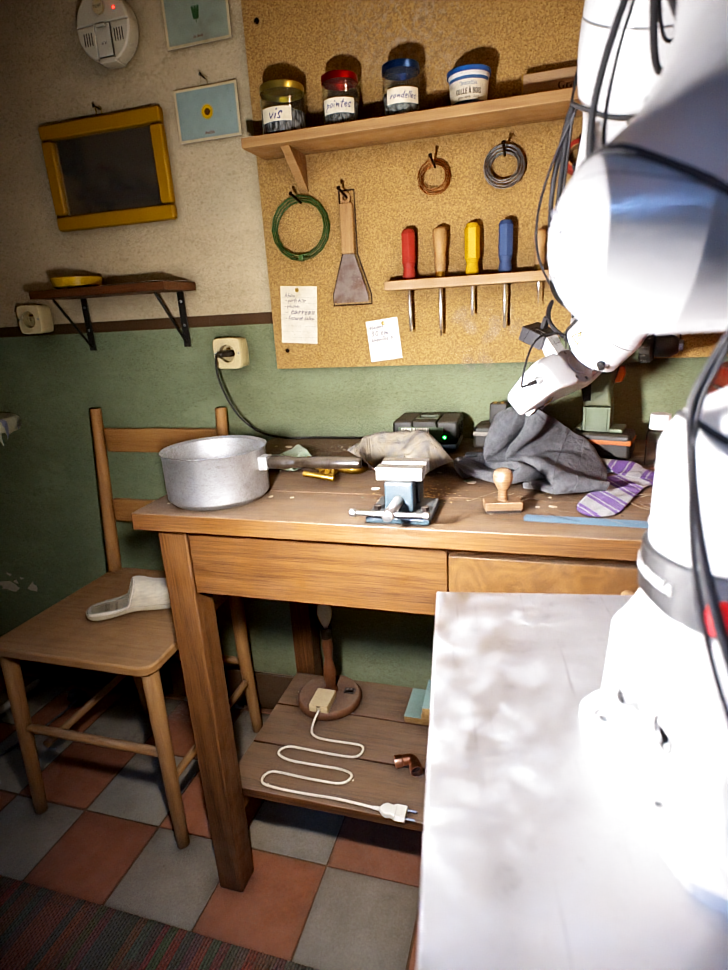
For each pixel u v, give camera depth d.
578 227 0.308
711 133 0.278
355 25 1.062
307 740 1.235
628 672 0.405
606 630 0.543
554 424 0.988
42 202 1.366
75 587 1.720
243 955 1.010
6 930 1.074
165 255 1.320
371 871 1.154
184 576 0.923
